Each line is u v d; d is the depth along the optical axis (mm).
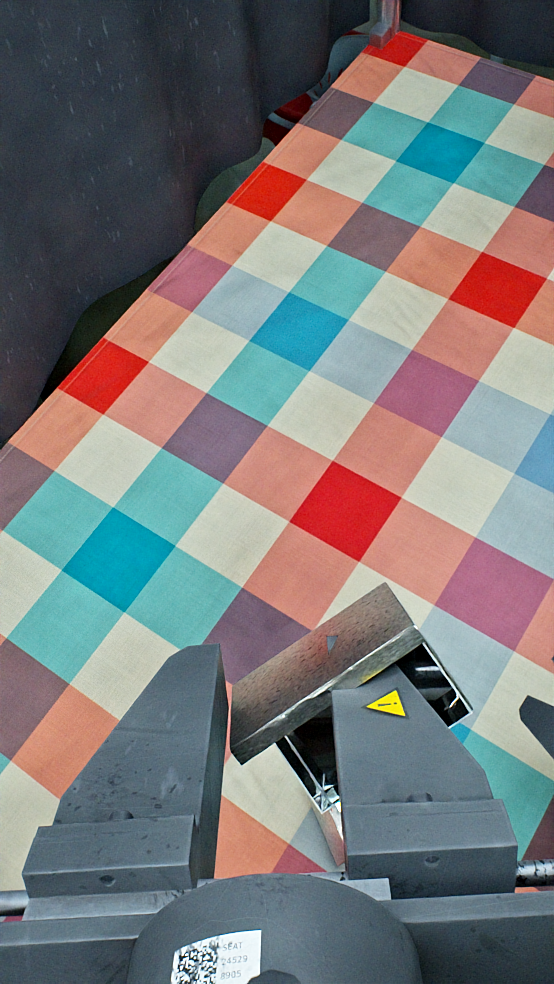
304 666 231
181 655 233
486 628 596
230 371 722
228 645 607
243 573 632
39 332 701
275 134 1666
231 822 550
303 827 544
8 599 638
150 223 744
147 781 189
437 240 772
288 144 849
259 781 560
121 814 172
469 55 890
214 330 744
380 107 864
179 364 730
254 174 833
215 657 231
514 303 730
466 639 594
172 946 138
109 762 196
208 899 142
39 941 152
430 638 596
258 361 724
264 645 604
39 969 155
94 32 582
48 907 160
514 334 715
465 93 863
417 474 659
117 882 161
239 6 710
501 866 159
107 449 695
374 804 169
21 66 564
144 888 161
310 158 837
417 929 151
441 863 159
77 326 1089
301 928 135
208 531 651
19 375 686
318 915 137
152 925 147
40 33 557
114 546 652
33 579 645
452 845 158
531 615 598
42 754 581
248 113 800
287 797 554
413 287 748
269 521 651
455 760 188
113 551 650
